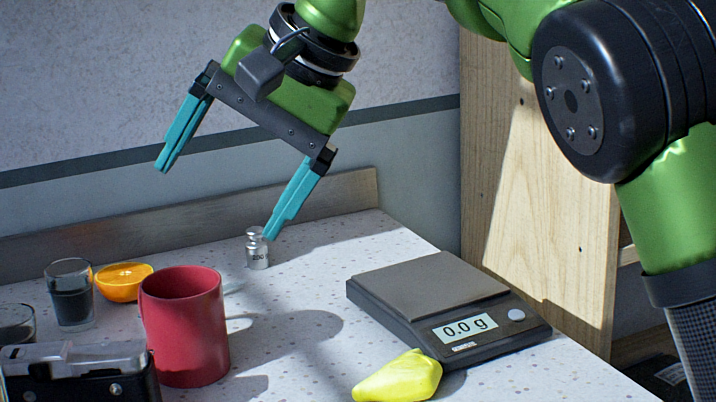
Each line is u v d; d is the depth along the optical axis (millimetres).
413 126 1379
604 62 351
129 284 1085
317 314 1069
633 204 379
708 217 361
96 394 824
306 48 654
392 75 1341
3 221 1162
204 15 1199
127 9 1154
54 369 817
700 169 361
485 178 1363
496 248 1370
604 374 916
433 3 1335
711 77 358
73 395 823
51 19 1117
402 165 1391
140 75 1186
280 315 1070
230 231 1286
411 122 1376
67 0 1118
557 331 1005
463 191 1427
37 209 1177
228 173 1277
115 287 1082
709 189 361
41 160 1162
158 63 1192
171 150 722
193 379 924
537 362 946
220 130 1255
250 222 1295
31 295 1141
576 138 389
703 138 362
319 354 984
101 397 825
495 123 1312
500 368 940
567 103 386
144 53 1180
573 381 908
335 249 1240
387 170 1382
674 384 1456
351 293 1072
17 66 1115
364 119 1342
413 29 1334
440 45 1360
